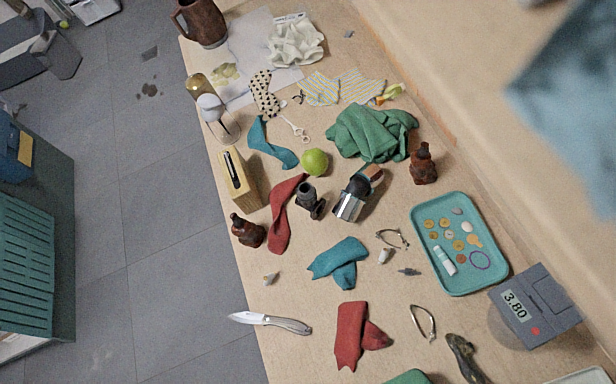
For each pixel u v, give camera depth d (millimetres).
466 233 830
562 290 598
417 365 740
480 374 689
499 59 169
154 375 1745
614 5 80
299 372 788
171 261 2010
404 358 752
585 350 685
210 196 2146
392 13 200
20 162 1857
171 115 2545
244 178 937
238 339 1727
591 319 130
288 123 1107
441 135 941
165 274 1982
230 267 1908
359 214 922
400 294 811
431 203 875
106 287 2035
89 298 2029
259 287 898
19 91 3153
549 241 134
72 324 1953
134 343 1844
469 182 890
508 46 171
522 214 145
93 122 2718
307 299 856
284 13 1360
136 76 2847
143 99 2698
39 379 1879
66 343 1936
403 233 872
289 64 1223
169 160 2356
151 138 2489
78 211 2347
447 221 851
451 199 874
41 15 3309
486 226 833
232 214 876
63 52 2973
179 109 2553
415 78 194
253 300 886
